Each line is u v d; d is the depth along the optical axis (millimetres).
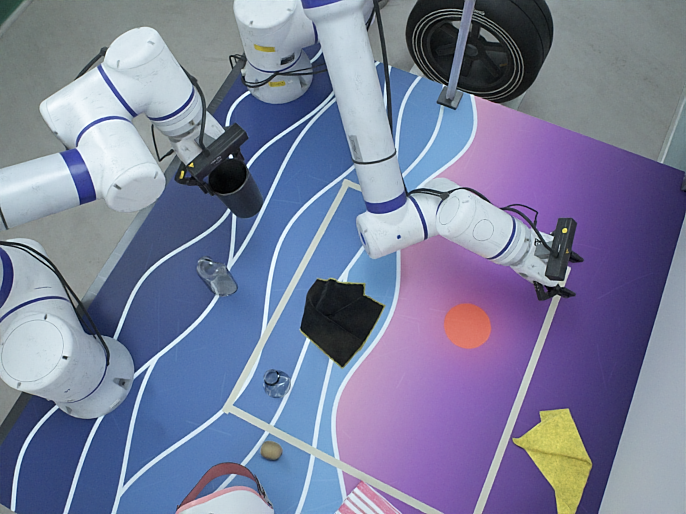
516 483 1307
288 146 1648
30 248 1274
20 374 1143
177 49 2934
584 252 1504
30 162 869
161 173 935
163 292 1499
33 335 1172
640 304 1449
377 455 1338
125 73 947
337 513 1277
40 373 1143
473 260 1506
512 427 1351
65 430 1379
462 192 1123
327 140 1651
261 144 1653
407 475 1320
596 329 1430
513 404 1370
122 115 960
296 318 1463
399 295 1477
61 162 877
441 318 1452
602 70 2809
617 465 1286
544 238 1206
